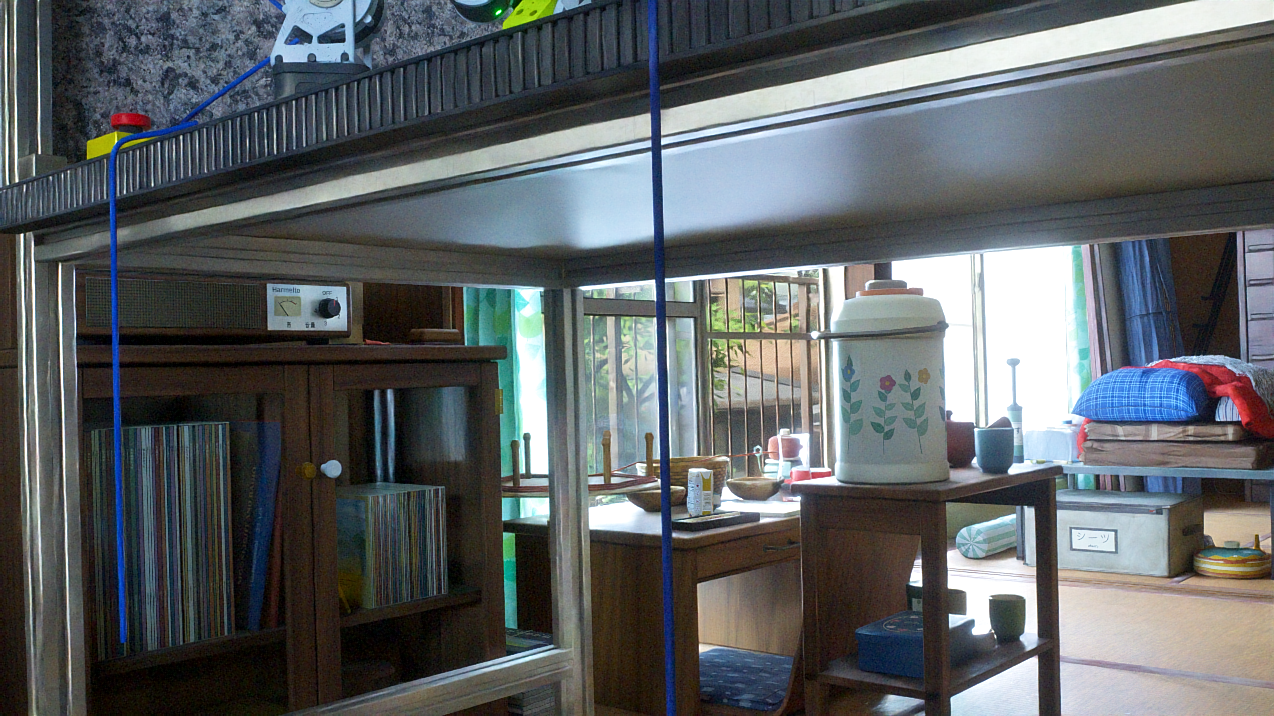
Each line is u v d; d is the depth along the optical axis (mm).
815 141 953
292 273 1498
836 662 2015
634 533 2233
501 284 1766
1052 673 2134
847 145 973
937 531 1809
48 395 1265
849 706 2280
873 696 2345
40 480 1257
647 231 1527
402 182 846
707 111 669
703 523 2243
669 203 1281
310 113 850
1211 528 4508
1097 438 3735
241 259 1445
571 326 1876
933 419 1892
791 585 2688
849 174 1119
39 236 1262
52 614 1262
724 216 1400
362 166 893
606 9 663
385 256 1608
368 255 1587
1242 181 1215
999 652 2048
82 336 1559
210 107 1478
